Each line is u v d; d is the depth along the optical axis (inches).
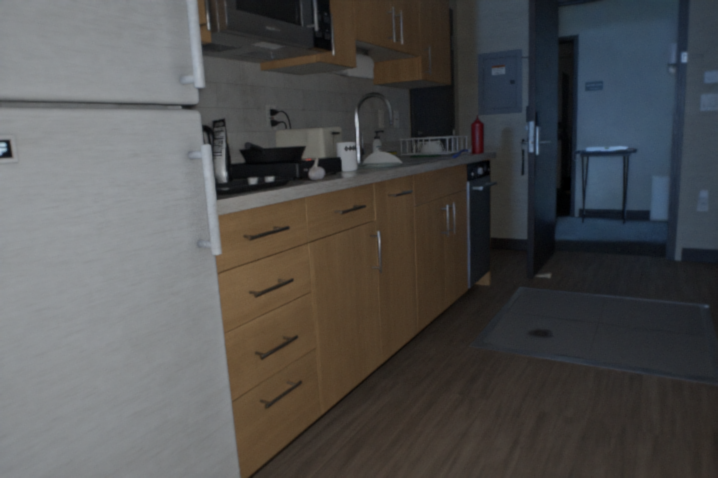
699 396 76.80
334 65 89.30
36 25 32.59
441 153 122.31
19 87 31.96
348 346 75.89
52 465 35.05
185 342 45.02
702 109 143.61
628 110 219.52
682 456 63.05
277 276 60.69
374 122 127.16
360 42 96.65
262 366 59.17
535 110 133.64
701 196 146.84
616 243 181.02
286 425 63.74
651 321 107.04
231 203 51.66
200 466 47.25
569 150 368.26
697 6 139.54
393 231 86.77
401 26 105.36
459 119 180.37
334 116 111.55
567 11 223.88
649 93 214.25
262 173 71.73
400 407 79.19
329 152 84.04
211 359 47.83
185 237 44.42
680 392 78.36
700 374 83.08
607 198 230.61
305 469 65.20
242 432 56.76
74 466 36.48
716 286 127.83
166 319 43.10
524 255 170.82
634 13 211.20
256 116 90.13
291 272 62.99
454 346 100.90
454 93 174.05
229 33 64.46
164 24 41.21
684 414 72.29
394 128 136.81
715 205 146.67
